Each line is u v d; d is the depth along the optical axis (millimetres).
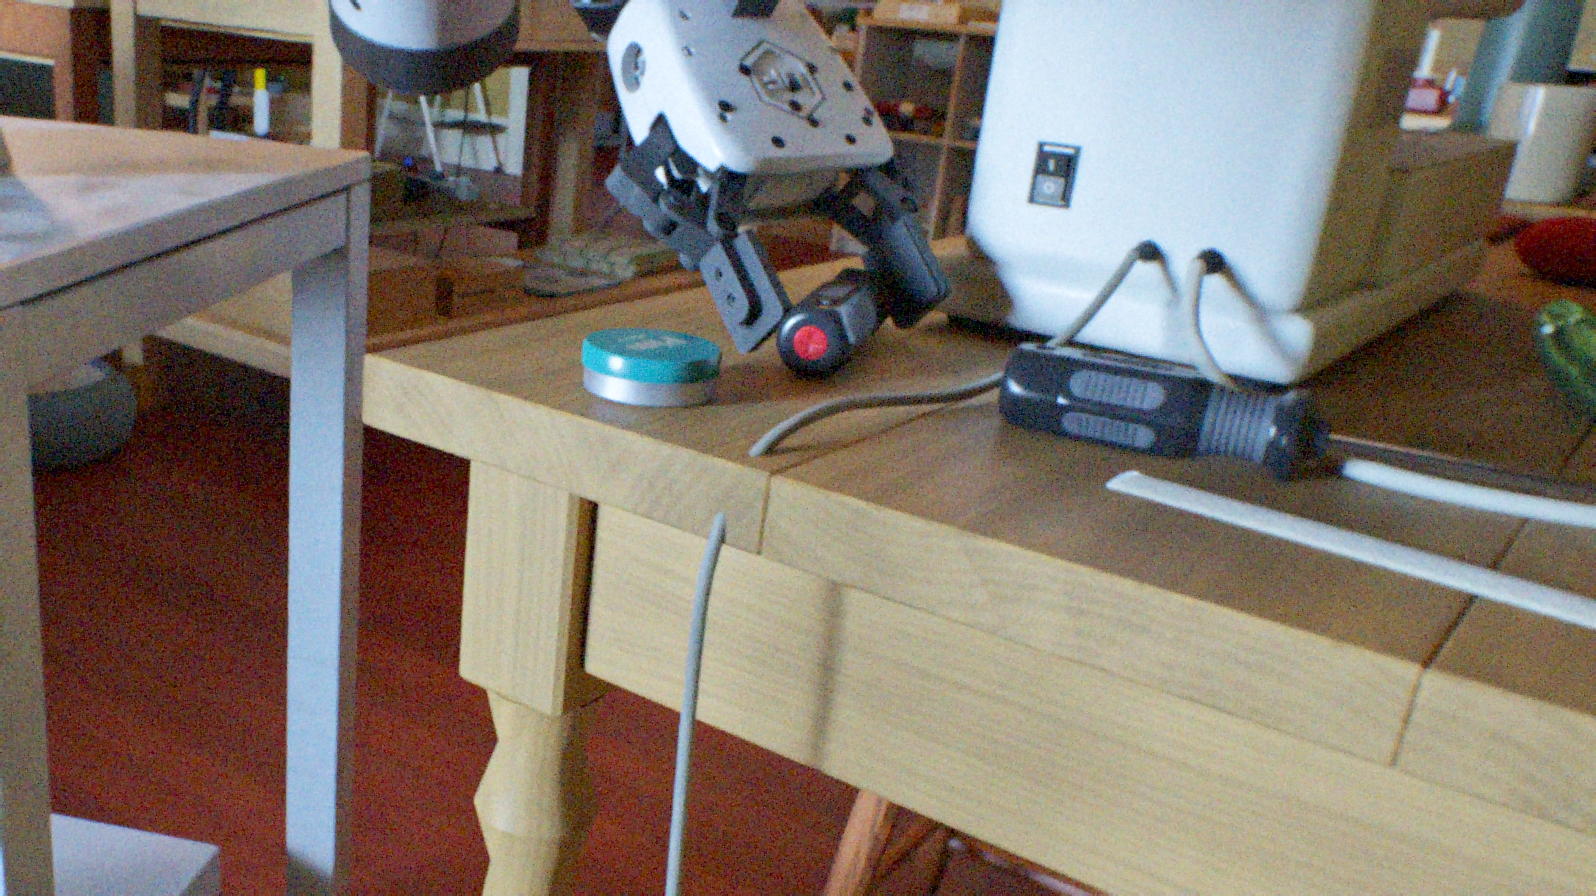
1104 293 592
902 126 5198
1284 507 467
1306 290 587
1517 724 346
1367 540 435
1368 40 553
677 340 550
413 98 7089
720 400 542
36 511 2432
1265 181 581
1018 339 674
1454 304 838
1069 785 468
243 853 1554
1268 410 488
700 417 520
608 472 506
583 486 515
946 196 5136
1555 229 929
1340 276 619
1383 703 364
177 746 1751
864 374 594
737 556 531
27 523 558
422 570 2306
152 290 635
